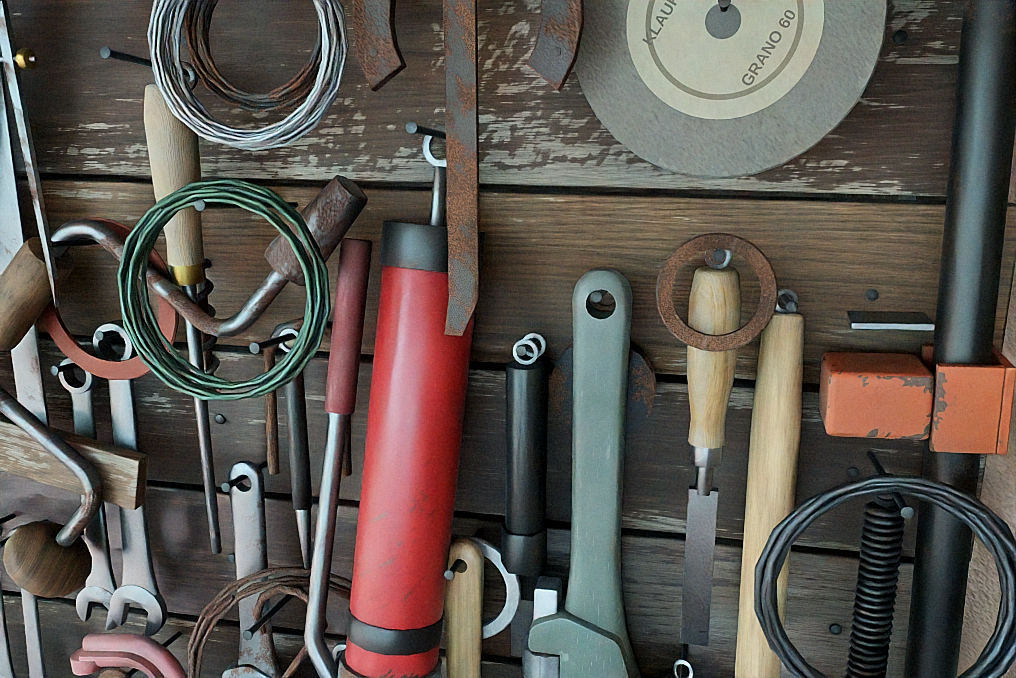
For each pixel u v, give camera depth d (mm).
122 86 561
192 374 494
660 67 455
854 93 438
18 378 589
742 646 508
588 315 493
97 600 628
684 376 547
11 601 689
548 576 587
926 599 491
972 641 572
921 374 453
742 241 455
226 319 531
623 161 509
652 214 514
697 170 458
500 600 599
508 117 516
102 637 609
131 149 571
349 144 540
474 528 590
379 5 456
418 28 514
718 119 453
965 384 447
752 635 501
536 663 543
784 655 461
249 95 486
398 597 507
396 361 497
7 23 470
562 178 519
